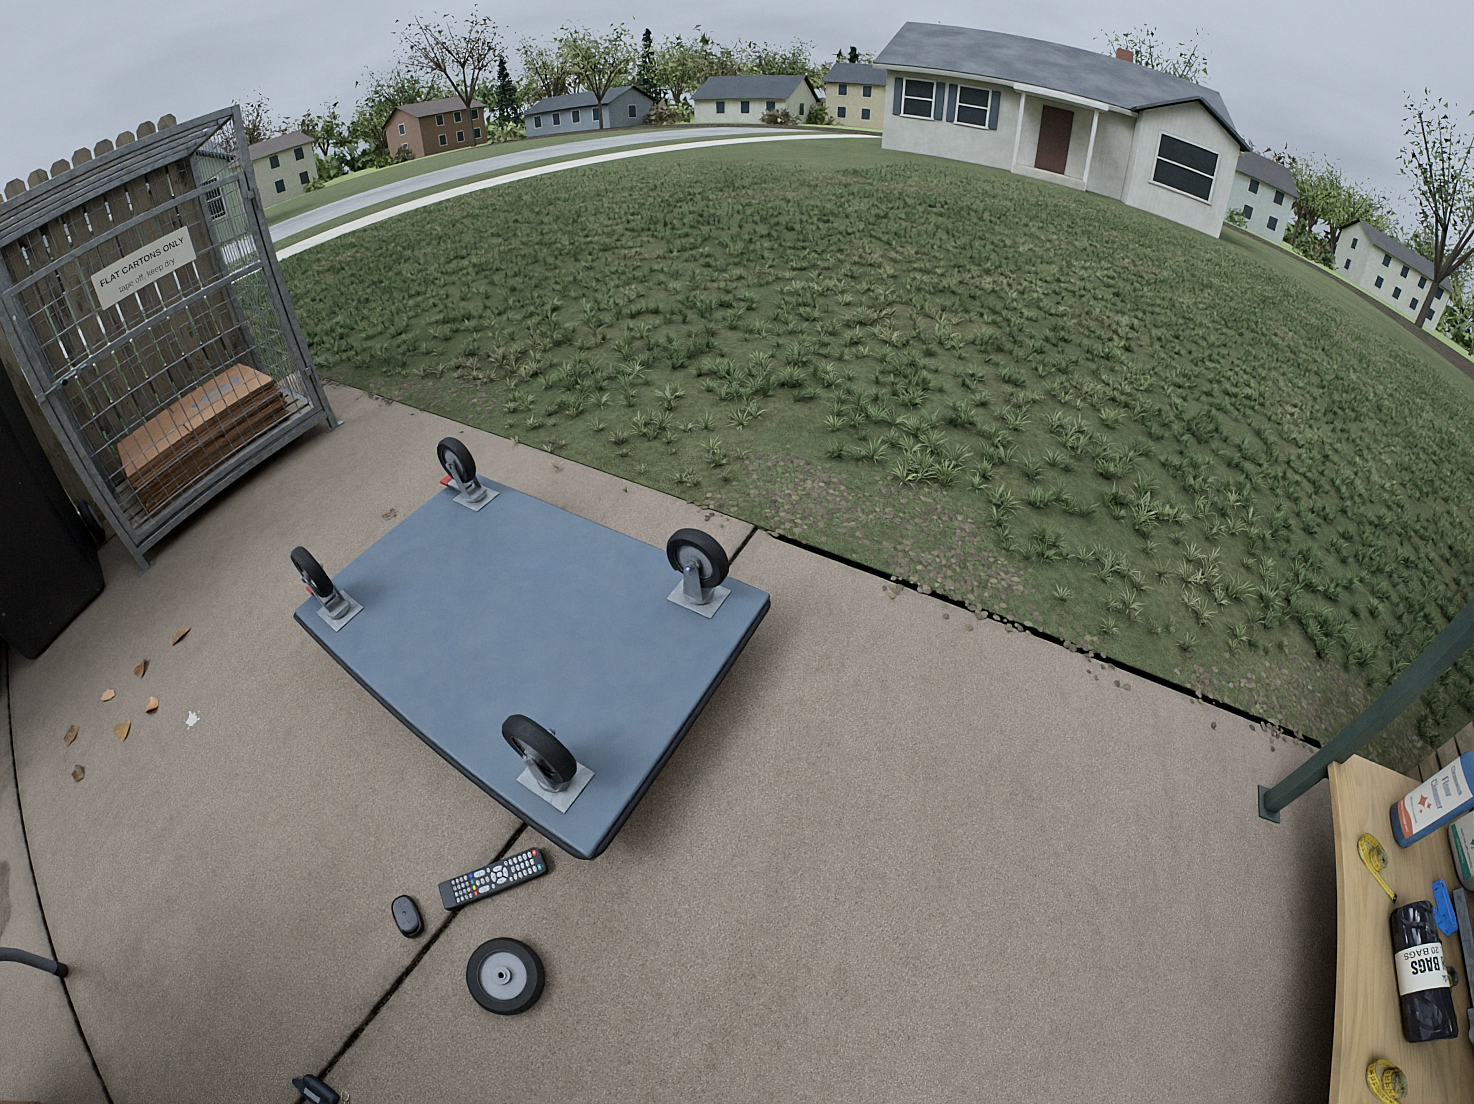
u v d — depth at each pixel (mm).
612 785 797
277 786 869
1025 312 2656
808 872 805
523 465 1645
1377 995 276
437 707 891
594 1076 569
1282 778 778
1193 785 821
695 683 933
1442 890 315
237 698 1011
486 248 4024
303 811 839
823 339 2239
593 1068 578
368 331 2645
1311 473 1601
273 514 1518
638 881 799
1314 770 626
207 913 647
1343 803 523
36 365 791
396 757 945
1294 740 830
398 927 699
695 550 986
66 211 949
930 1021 610
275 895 709
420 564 1153
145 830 731
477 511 1283
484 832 850
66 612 1100
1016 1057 543
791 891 783
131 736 889
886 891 772
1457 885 313
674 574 1121
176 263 1117
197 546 1412
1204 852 717
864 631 1165
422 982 648
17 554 886
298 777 890
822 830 857
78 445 998
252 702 1008
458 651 981
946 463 1560
